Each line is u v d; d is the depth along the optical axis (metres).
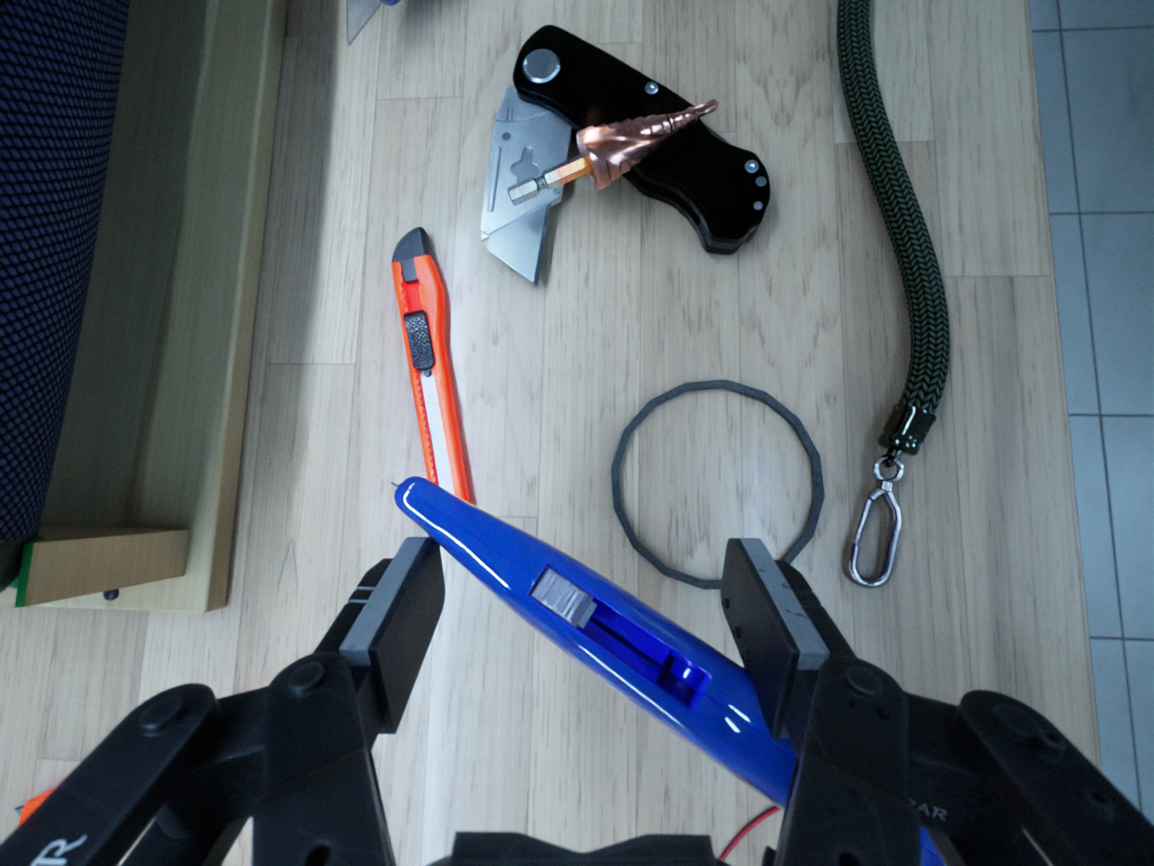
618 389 0.200
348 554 0.199
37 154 0.128
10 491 0.129
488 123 0.218
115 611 0.203
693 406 0.197
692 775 0.181
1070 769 0.062
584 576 0.104
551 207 0.211
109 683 0.200
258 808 0.054
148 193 0.212
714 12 0.217
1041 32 1.093
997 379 0.190
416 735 0.189
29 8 0.124
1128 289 1.014
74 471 0.199
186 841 0.071
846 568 0.183
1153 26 1.079
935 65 0.207
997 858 0.069
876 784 0.060
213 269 0.206
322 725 0.068
